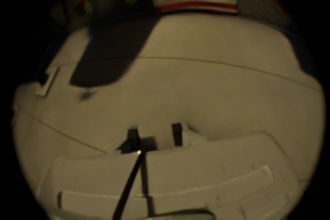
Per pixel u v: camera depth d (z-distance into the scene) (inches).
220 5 8.26
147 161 3.69
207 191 2.82
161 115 6.96
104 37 10.68
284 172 2.53
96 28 11.97
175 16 9.86
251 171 2.93
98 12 10.88
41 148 7.90
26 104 11.03
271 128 5.64
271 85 6.38
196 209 2.46
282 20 6.84
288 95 5.95
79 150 7.13
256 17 8.11
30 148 8.29
